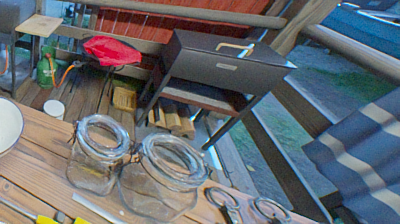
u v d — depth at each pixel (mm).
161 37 1802
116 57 1431
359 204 732
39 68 1942
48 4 4973
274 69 1023
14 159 492
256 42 1228
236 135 1574
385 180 702
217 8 1508
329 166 852
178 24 1686
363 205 726
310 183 1261
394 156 702
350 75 2303
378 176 720
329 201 939
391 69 770
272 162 1141
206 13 1379
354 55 893
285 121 1703
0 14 1474
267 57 1065
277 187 1241
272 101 1923
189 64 1207
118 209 400
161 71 1621
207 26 1595
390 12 2885
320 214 868
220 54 1101
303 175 1305
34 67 2436
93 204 401
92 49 1483
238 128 1631
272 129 1632
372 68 823
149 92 2036
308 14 1138
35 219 374
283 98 1190
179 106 1858
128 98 1923
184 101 1341
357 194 750
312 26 1132
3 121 577
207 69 1174
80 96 1976
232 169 1339
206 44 1201
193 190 309
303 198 946
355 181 774
